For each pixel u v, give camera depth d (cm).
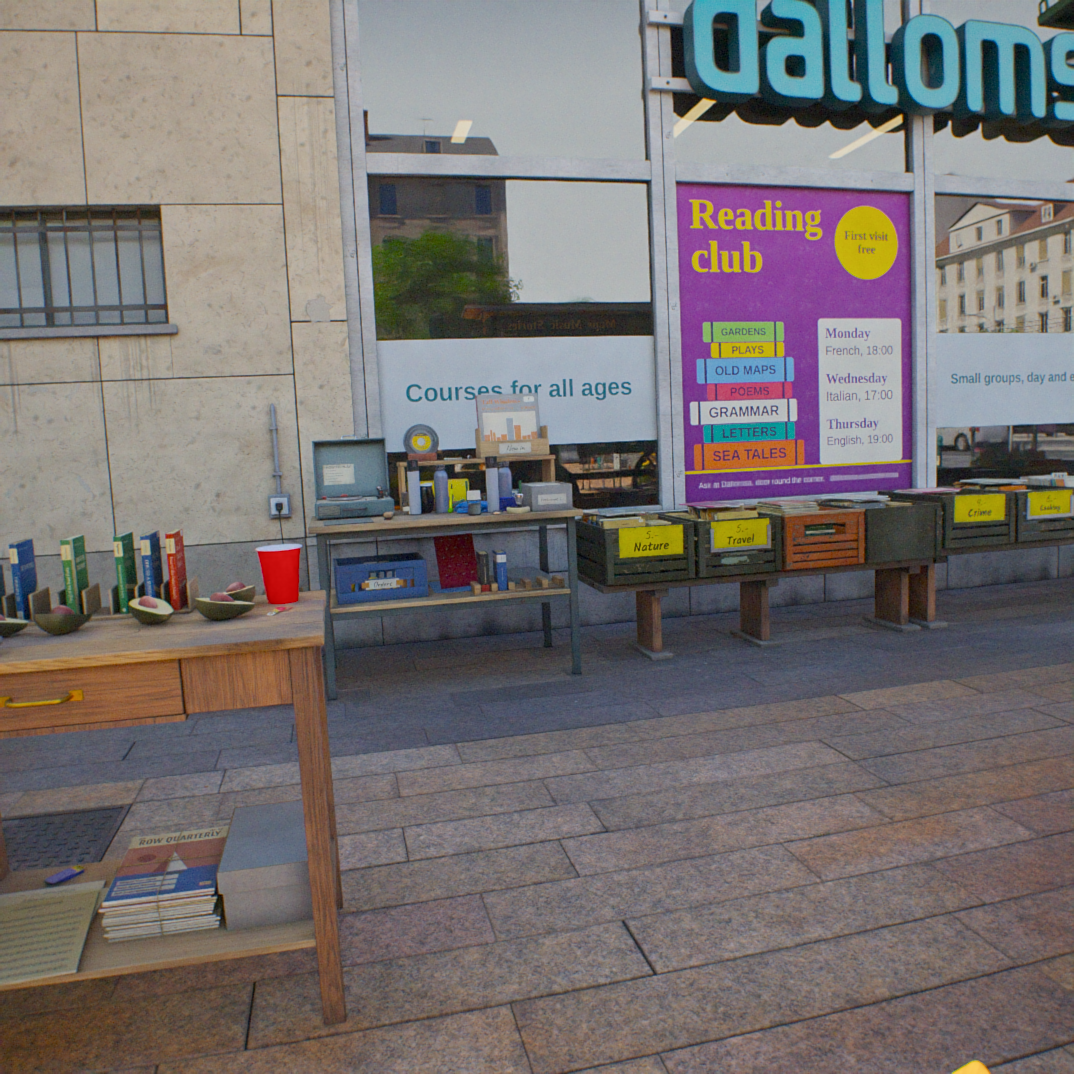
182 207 428.7
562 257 868.2
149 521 440.4
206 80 424.9
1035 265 629.7
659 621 421.9
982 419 578.9
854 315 548.5
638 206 881.0
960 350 569.5
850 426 555.8
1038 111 540.0
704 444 533.4
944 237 723.2
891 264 551.2
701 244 520.0
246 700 152.0
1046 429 632.8
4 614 169.5
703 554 406.5
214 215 432.6
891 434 563.4
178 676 148.7
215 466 445.3
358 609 373.7
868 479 562.7
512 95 494.4
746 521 410.3
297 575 185.4
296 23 432.1
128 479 436.0
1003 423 583.3
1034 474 647.6
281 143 436.5
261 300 442.2
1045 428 633.6
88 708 145.7
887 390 559.5
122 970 151.1
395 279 832.6
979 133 672.1
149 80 418.8
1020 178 635.7
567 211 864.6
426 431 425.1
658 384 518.2
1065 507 452.3
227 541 450.4
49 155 411.8
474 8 484.3
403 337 840.0
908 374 562.0
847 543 423.9
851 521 423.3
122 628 164.4
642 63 503.3
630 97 510.5
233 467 447.4
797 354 541.9
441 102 485.6
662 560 408.5
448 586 409.7
